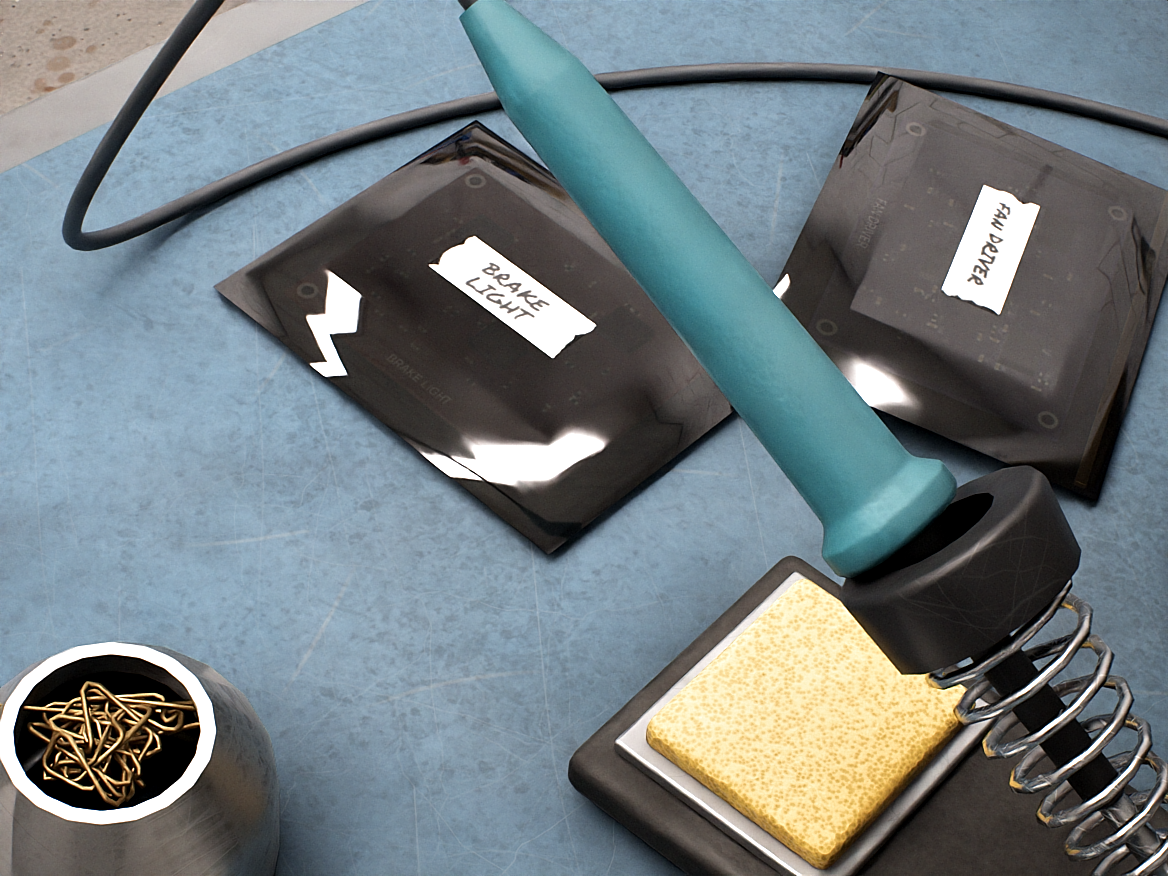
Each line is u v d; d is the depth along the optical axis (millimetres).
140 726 473
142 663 486
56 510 567
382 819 517
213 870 469
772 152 666
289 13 696
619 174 438
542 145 441
